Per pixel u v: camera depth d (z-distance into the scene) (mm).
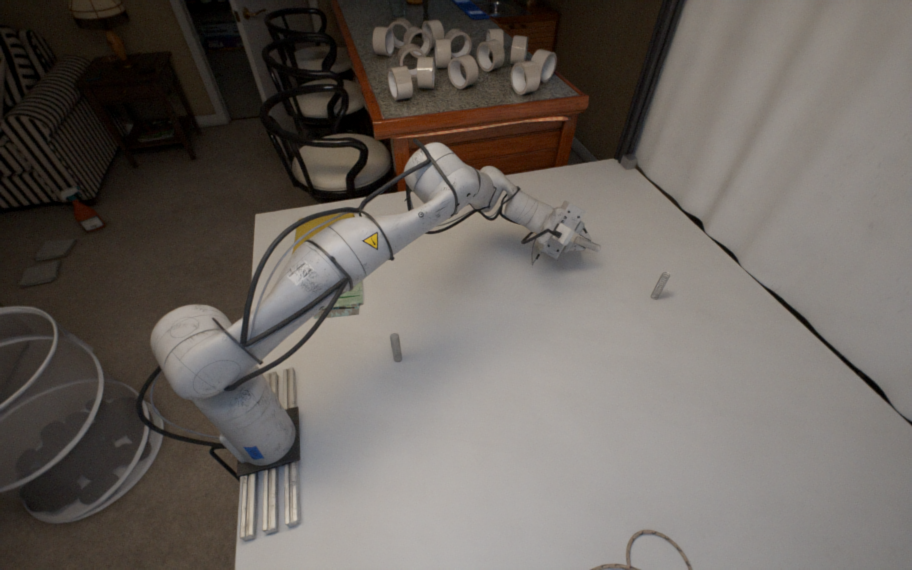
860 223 848
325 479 732
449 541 670
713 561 658
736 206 1110
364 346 924
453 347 926
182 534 1414
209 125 3382
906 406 823
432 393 849
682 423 813
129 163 2990
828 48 843
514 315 992
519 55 1506
